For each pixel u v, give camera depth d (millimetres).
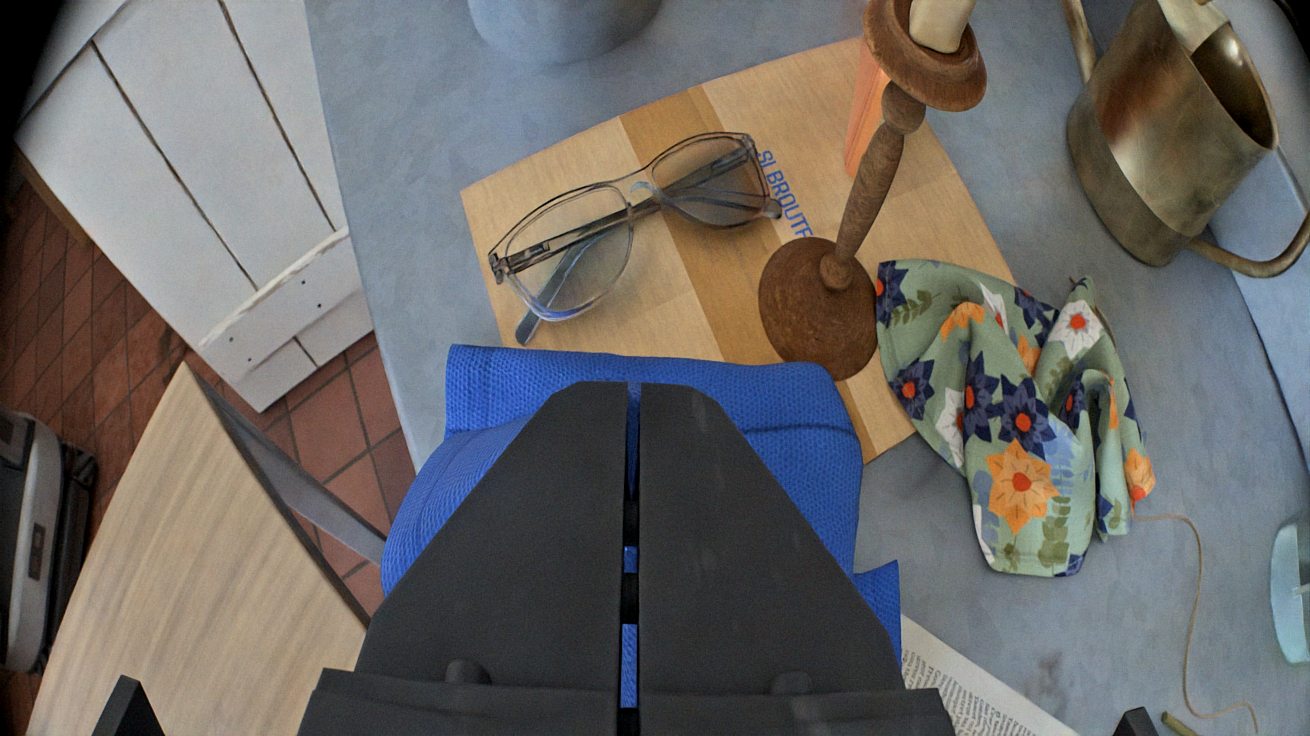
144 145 576
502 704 62
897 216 305
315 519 560
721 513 100
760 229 297
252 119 688
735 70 328
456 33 328
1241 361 313
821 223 300
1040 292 307
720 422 121
